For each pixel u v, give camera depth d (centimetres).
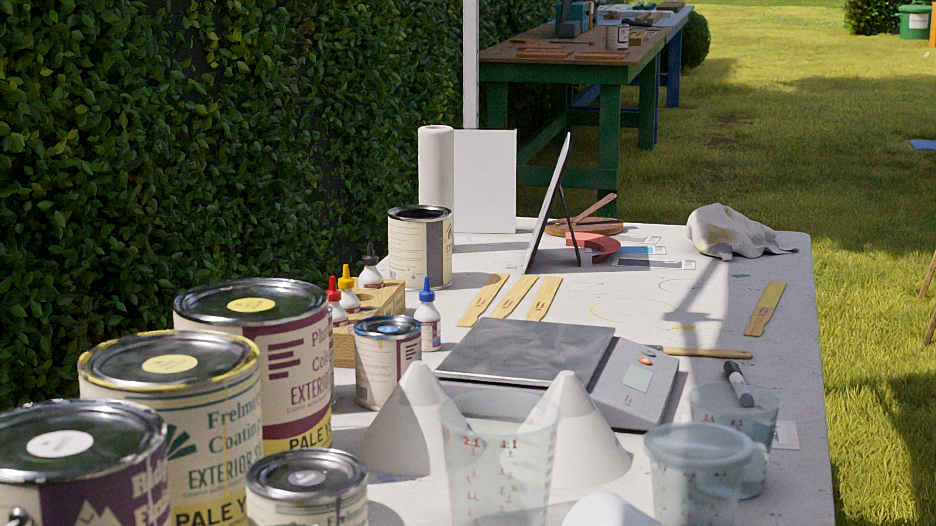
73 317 274.8
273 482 113.7
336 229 442.4
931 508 295.3
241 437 120.1
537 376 157.5
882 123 851.4
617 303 207.7
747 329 193.4
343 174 446.3
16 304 242.3
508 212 252.4
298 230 400.3
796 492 139.1
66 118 259.2
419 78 509.9
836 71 1166.3
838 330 425.5
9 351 242.3
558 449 141.6
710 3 2049.1
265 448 137.2
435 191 234.9
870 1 1515.2
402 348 160.4
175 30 314.5
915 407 358.2
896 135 815.2
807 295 212.2
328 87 420.0
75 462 100.5
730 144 790.1
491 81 586.5
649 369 168.4
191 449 116.7
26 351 258.3
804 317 200.4
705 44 1112.2
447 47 559.9
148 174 292.5
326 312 141.0
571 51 589.3
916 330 420.0
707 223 237.5
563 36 669.6
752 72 1138.1
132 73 282.5
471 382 159.2
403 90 487.5
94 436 105.4
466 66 321.9
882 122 860.4
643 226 259.8
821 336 423.1
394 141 491.2
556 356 164.7
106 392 115.7
